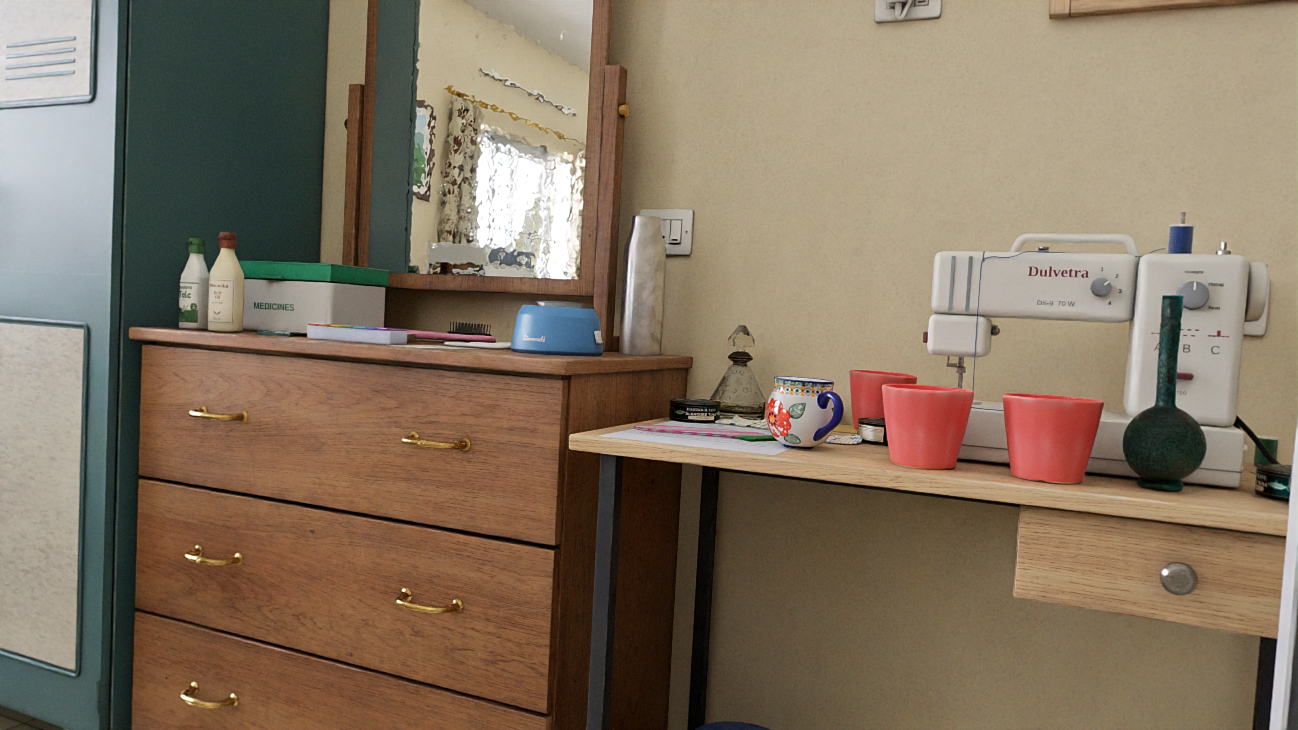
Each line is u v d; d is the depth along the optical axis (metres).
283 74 1.960
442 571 1.402
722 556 1.709
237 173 1.870
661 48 1.738
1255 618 0.957
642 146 1.758
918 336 1.556
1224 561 0.967
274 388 1.535
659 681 1.707
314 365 1.498
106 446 1.656
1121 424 1.114
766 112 1.656
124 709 1.723
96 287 1.658
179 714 1.646
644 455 1.217
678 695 1.752
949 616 1.545
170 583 1.649
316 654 1.530
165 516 1.650
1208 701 1.392
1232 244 1.367
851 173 1.596
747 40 1.668
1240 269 1.080
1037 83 1.471
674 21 1.726
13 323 1.758
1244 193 1.359
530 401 1.331
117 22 1.620
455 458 1.387
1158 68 1.401
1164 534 0.989
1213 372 1.094
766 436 1.320
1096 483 1.069
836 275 1.611
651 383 1.580
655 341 1.631
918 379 1.557
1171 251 1.179
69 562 1.702
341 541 1.483
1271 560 0.950
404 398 1.424
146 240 1.697
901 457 1.121
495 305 1.903
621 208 1.779
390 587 1.444
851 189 1.597
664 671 1.726
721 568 1.711
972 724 1.533
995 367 1.506
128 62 1.643
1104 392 1.441
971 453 1.186
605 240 1.681
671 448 1.201
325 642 1.501
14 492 1.765
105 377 1.653
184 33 1.739
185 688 1.639
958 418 1.099
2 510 1.781
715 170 1.699
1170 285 1.110
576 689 1.404
